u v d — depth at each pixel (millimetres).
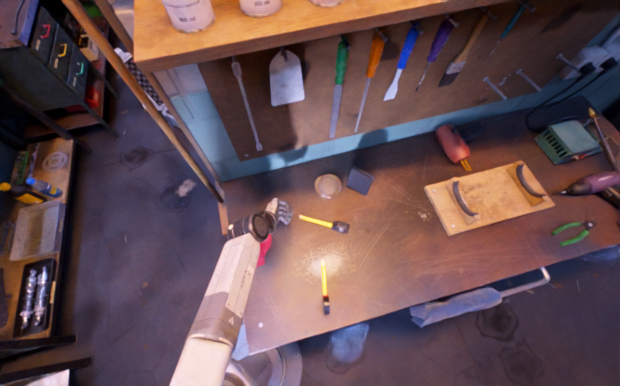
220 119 731
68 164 1871
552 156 997
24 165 1872
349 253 882
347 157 1041
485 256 867
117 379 1492
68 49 1830
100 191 2000
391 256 875
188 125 720
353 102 783
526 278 1666
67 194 1796
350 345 1535
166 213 1912
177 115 678
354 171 881
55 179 1822
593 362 1472
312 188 987
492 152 1034
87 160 2122
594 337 1522
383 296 823
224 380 769
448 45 684
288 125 799
